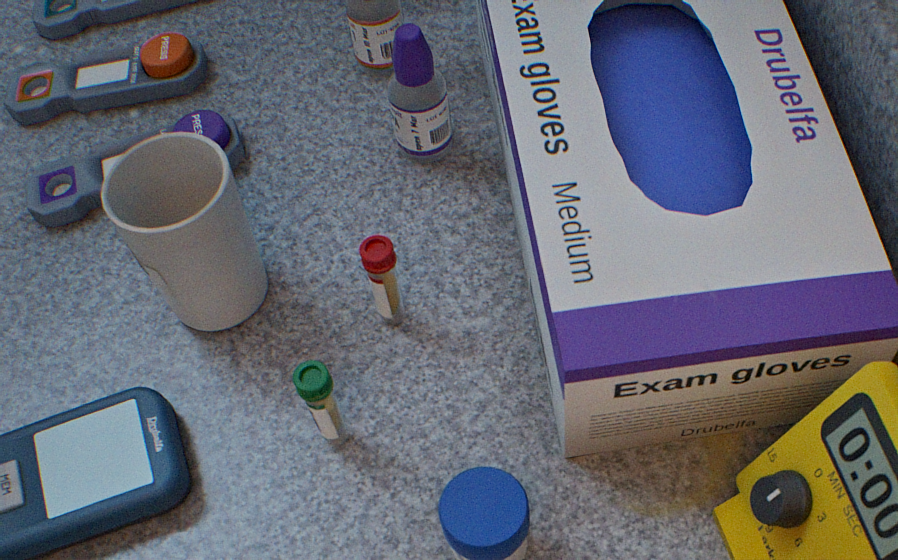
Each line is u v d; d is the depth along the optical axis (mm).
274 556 380
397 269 425
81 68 451
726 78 403
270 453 394
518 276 427
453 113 456
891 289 353
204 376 404
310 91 458
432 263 427
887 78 356
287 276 422
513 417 404
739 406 384
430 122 421
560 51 384
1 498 362
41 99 440
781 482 349
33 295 415
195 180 379
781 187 366
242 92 457
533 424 403
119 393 381
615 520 391
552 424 404
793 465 358
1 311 412
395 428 400
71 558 376
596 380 344
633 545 388
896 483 322
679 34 412
